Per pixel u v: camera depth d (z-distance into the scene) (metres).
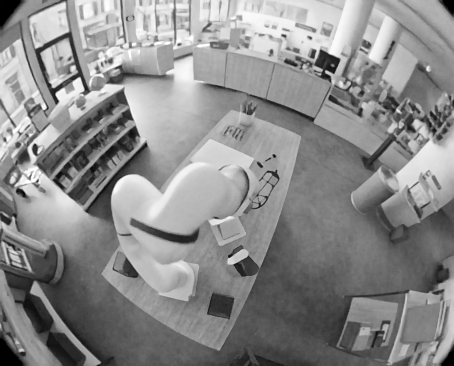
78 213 1.437
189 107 2.794
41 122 1.908
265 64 2.491
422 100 5.472
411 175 1.306
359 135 2.589
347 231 1.686
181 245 0.191
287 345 0.954
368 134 2.453
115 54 2.956
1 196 0.738
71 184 1.197
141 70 3.601
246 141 0.973
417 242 1.575
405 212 1.403
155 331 0.944
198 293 0.502
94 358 0.457
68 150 1.109
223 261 0.583
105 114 1.483
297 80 2.474
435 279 1.043
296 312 1.159
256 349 0.937
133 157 2.009
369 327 0.726
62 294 0.841
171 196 0.188
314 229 1.681
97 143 1.482
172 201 0.185
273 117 2.858
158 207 0.191
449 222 1.887
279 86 2.732
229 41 4.249
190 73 3.909
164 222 0.182
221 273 0.555
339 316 1.093
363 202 1.745
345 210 1.860
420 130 2.981
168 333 0.957
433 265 1.239
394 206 1.585
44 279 0.711
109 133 1.658
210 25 5.639
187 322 0.431
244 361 0.769
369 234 1.670
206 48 2.613
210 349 0.916
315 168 2.225
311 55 3.576
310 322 1.088
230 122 1.070
